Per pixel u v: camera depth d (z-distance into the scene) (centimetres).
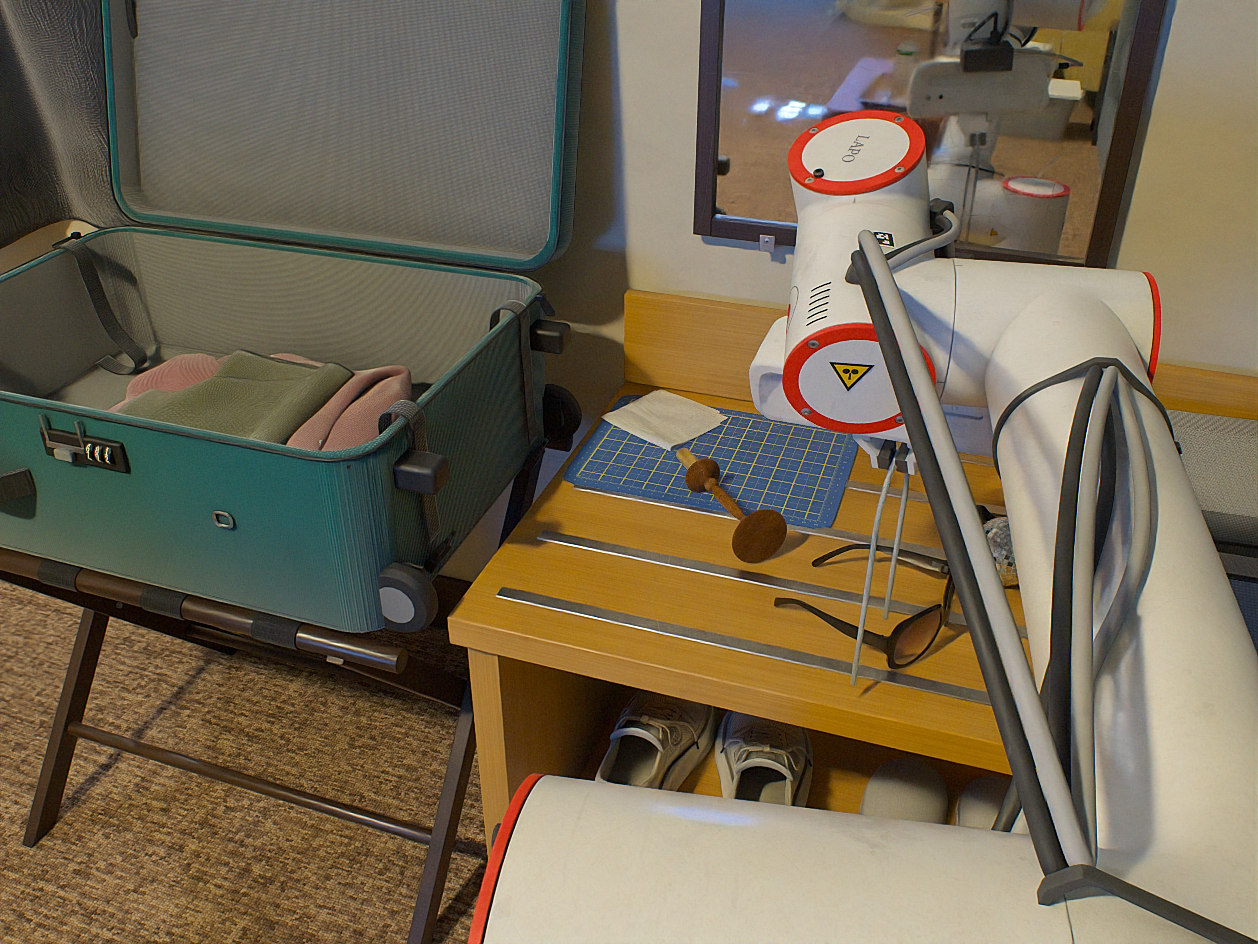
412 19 126.2
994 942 25.3
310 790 150.7
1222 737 32.5
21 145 153.8
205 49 135.5
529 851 27.4
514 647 100.8
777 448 127.6
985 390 57.4
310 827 145.2
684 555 110.1
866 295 39.7
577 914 26.1
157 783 151.3
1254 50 104.8
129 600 108.4
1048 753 26.5
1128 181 114.5
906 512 116.9
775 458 125.7
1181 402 120.1
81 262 134.1
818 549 111.1
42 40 139.8
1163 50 107.4
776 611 102.7
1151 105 110.2
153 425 96.3
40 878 137.3
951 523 30.7
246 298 139.5
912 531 113.9
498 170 128.4
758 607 103.2
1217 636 36.1
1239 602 83.4
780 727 136.9
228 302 140.7
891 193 61.8
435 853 128.2
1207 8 104.3
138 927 131.6
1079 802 27.0
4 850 140.9
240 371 129.7
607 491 119.8
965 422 74.6
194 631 161.3
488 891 26.6
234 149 138.4
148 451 97.9
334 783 151.8
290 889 136.8
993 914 25.9
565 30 117.0
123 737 142.6
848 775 139.2
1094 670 35.7
